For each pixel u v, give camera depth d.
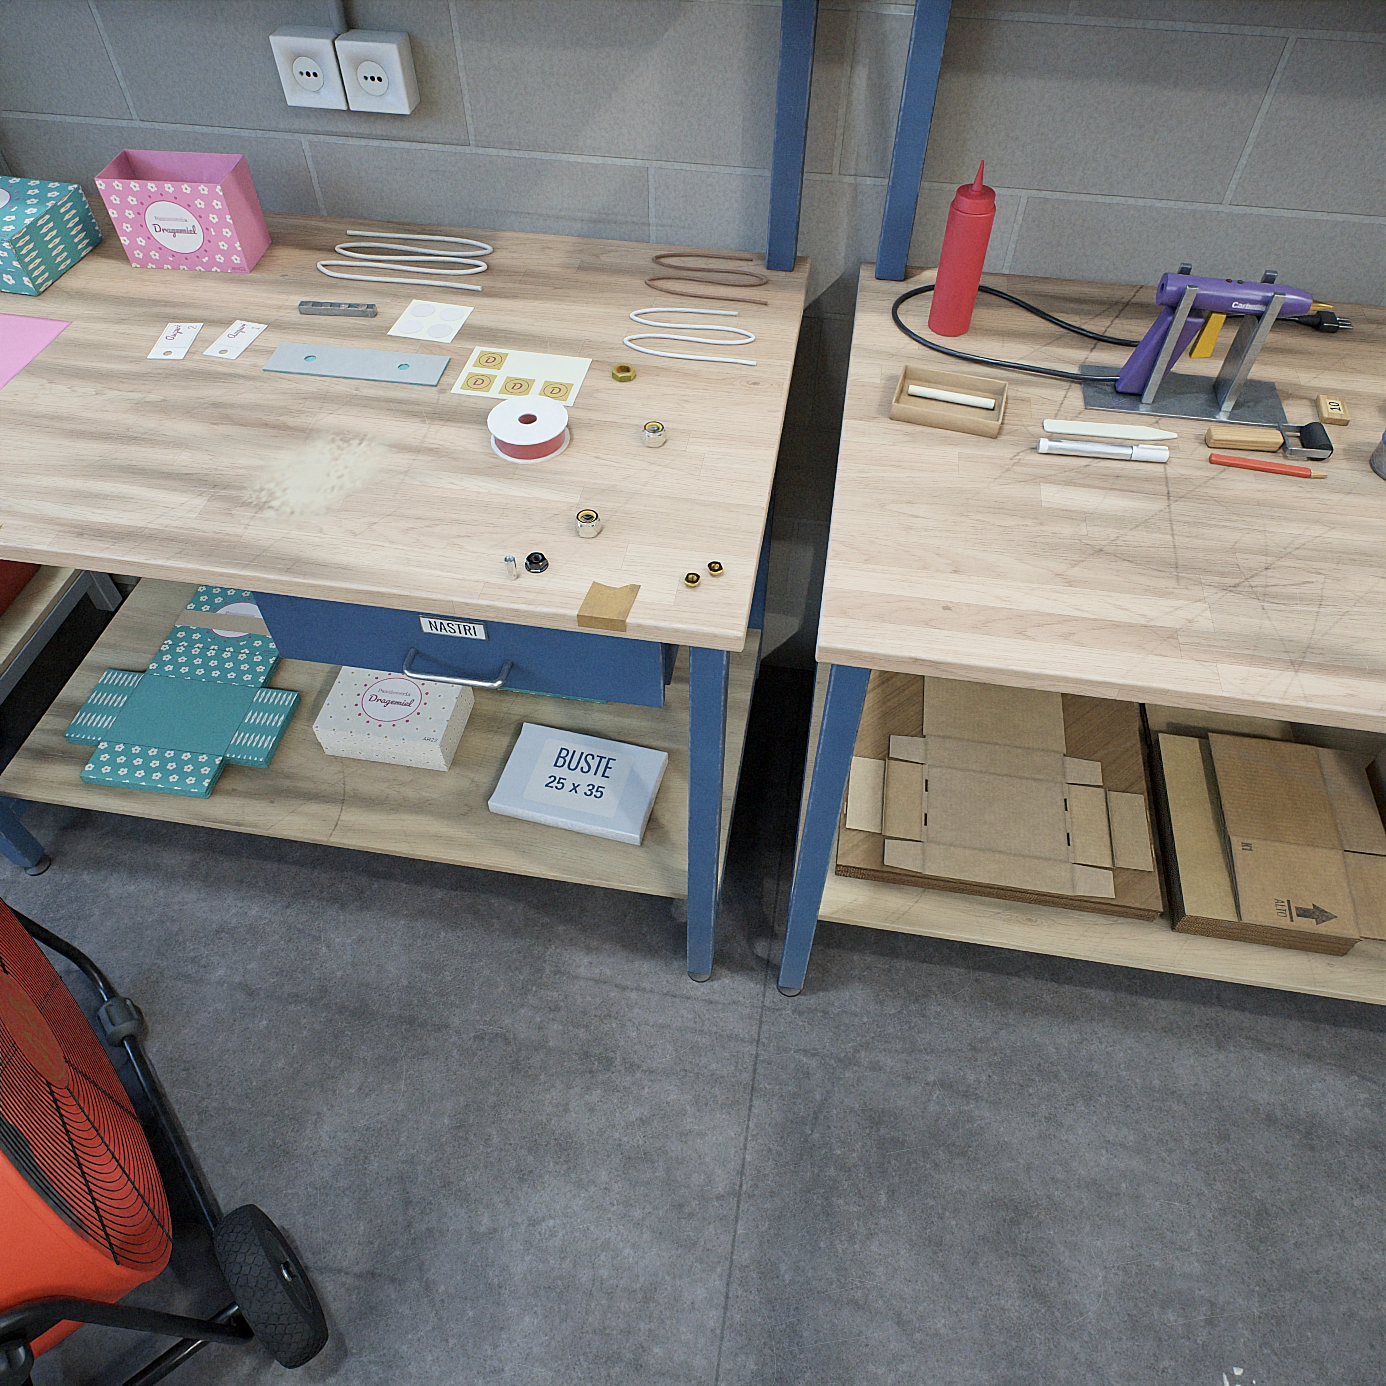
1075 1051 1.639
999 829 1.638
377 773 1.758
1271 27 1.174
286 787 1.740
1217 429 1.165
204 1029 1.658
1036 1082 1.608
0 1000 1.182
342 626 1.153
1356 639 0.986
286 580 1.039
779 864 1.853
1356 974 1.532
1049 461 1.157
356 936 1.762
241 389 1.240
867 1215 1.487
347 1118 1.571
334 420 1.202
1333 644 0.982
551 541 1.071
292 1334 1.255
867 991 1.702
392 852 1.669
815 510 1.819
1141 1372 1.367
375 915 1.787
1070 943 1.563
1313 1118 1.574
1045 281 1.404
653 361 1.280
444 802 1.721
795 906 1.462
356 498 1.114
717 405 1.222
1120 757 1.732
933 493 1.121
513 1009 1.681
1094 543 1.071
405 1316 1.406
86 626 2.219
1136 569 1.047
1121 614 1.006
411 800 1.724
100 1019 1.631
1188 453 1.166
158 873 1.838
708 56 1.292
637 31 1.284
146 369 1.267
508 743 1.799
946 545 1.069
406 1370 1.367
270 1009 1.680
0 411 1.211
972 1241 1.466
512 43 1.319
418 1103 1.585
